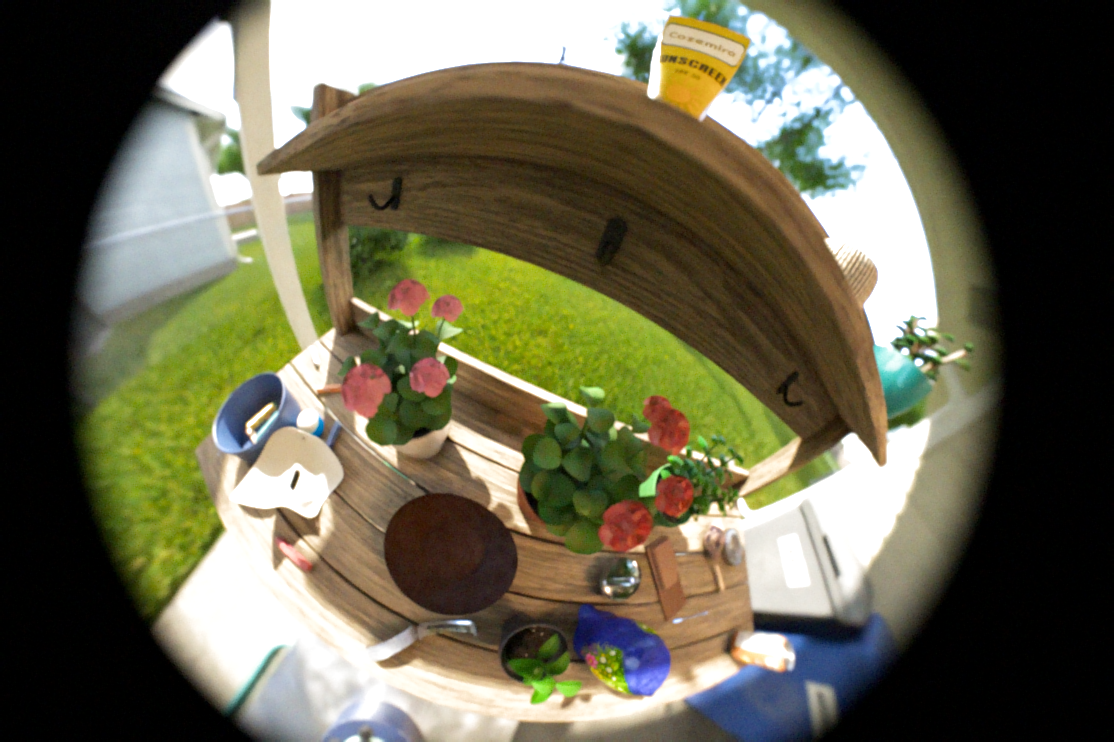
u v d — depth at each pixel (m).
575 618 0.150
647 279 0.198
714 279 0.165
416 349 0.193
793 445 0.239
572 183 0.158
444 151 0.131
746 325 0.173
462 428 0.363
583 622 0.140
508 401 0.389
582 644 0.105
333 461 0.198
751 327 0.171
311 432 0.204
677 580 0.197
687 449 0.242
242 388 0.128
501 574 0.178
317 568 0.087
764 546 0.377
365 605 0.087
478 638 0.105
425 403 0.199
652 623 0.134
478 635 0.109
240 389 0.124
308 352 0.313
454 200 0.194
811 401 0.164
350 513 0.172
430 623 0.101
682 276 0.180
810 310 0.056
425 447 0.242
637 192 0.123
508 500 0.292
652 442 0.130
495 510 0.273
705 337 0.208
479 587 0.160
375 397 0.107
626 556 0.245
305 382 0.284
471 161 0.158
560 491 0.185
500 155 0.137
